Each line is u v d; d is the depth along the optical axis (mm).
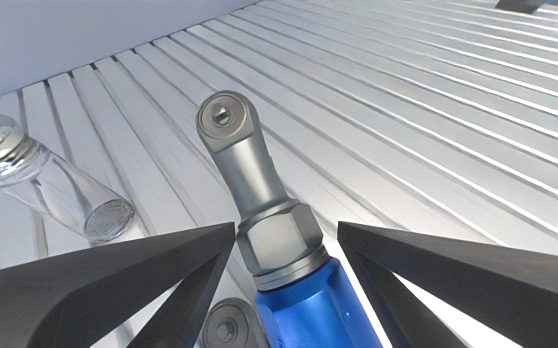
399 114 250
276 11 501
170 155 240
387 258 59
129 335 152
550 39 325
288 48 376
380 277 69
